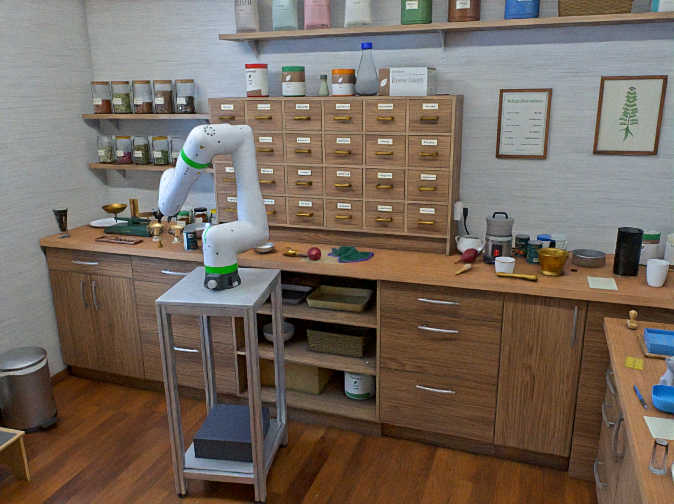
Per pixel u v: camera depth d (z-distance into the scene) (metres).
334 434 2.918
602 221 2.789
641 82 2.567
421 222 2.765
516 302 2.442
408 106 2.677
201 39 3.249
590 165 2.740
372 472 2.626
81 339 3.387
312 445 2.831
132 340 3.251
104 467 2.689
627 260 2.433
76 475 2.636
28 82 3.119
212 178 3.469
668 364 1.717
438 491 2.497
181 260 2.983
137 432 2.960
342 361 2.891
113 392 3.356
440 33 2.707
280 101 2.884
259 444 2.341
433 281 2.511
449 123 2.632
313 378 3.055
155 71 3.405
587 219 2.809
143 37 3.372
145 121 3.523
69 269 3.269
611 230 2.786
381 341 2.713
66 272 3.283
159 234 3.309
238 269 2.595
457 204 2.821
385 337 2.700
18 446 2.553
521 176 2.860
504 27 2.600
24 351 2.987
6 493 2.525
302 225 3.030
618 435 1.923
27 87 3.115
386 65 2.939
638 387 1.764
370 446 2.816
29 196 3.185
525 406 2.554
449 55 2.823
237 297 2.247
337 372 3.310
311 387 3.075
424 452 2.764
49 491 2.533
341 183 2.890
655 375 1.834
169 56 3.347
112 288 3.197
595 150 2.697
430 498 2.455
